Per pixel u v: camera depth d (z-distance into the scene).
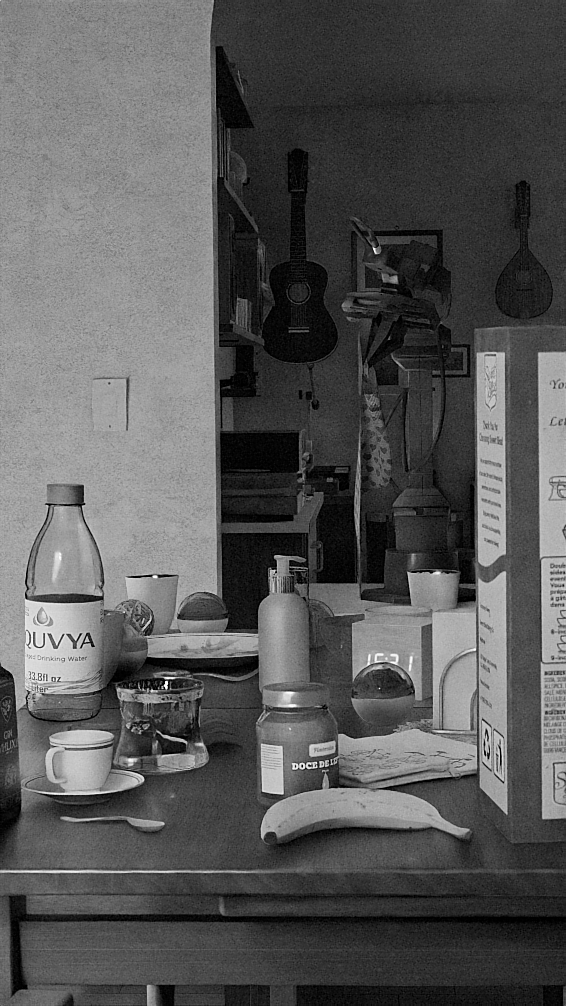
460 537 8.977
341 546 7.515
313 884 1.465
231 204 6.235
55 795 1.680
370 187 9.261
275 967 1.555
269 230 9.294
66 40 4.267
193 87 4.260
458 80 8.536
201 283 4.285
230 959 1.557
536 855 1.499
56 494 2.121
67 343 4.306
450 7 6.913
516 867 1.462
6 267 4.302
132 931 1.559
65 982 1.564
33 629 2.121
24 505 4.332
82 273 4.296
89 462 4.320
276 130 9.264
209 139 4.266
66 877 1.473
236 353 8.512
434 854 1.505
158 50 4.259
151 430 4.310
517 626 1.522
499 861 1.481
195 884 1.469
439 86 8.698
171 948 1.558
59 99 4.275
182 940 1.557
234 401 9.351
